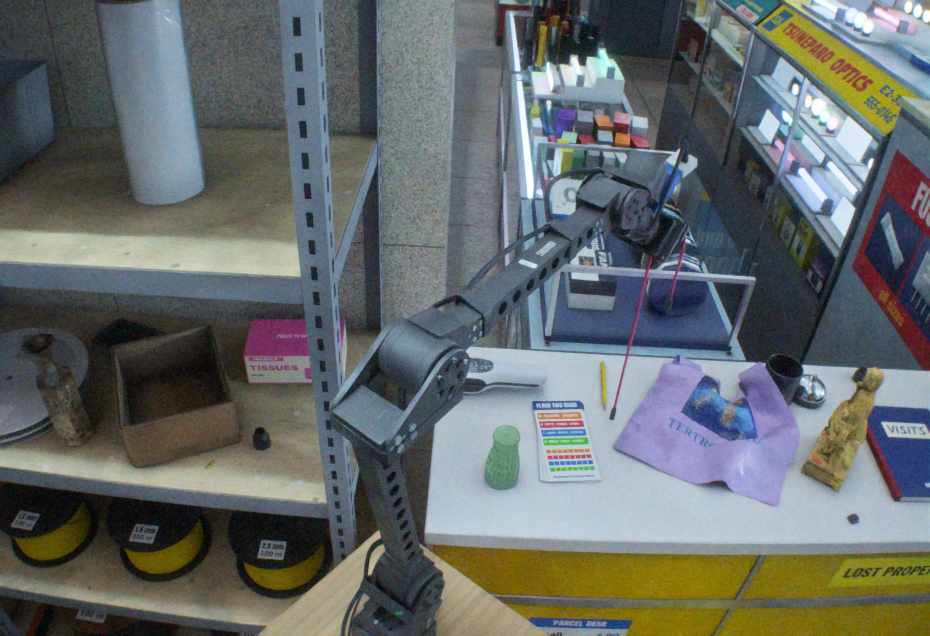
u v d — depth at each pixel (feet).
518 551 4.015
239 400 4.352
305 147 2.524
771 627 4.520
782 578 4.148
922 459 4.278
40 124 3.766
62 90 4.061
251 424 4.193
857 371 4.951
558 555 4.028
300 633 3.393
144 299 5.015
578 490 4.102
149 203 3.329
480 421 4.532
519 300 2.707
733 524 3.919
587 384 4.861
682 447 4.339
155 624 5.754
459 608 3.562
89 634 5.430
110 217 3.224
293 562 4.634
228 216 3.263
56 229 3.121
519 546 3.877
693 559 4.027
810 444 4.452
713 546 3.838
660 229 3.528
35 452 3.880
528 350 5.135
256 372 4.423
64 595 4.658
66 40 3.869
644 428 4.502
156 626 5.769
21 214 3.229
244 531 4.809
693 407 4.500
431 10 3.747
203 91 4.061
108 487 3.794
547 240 2.855
